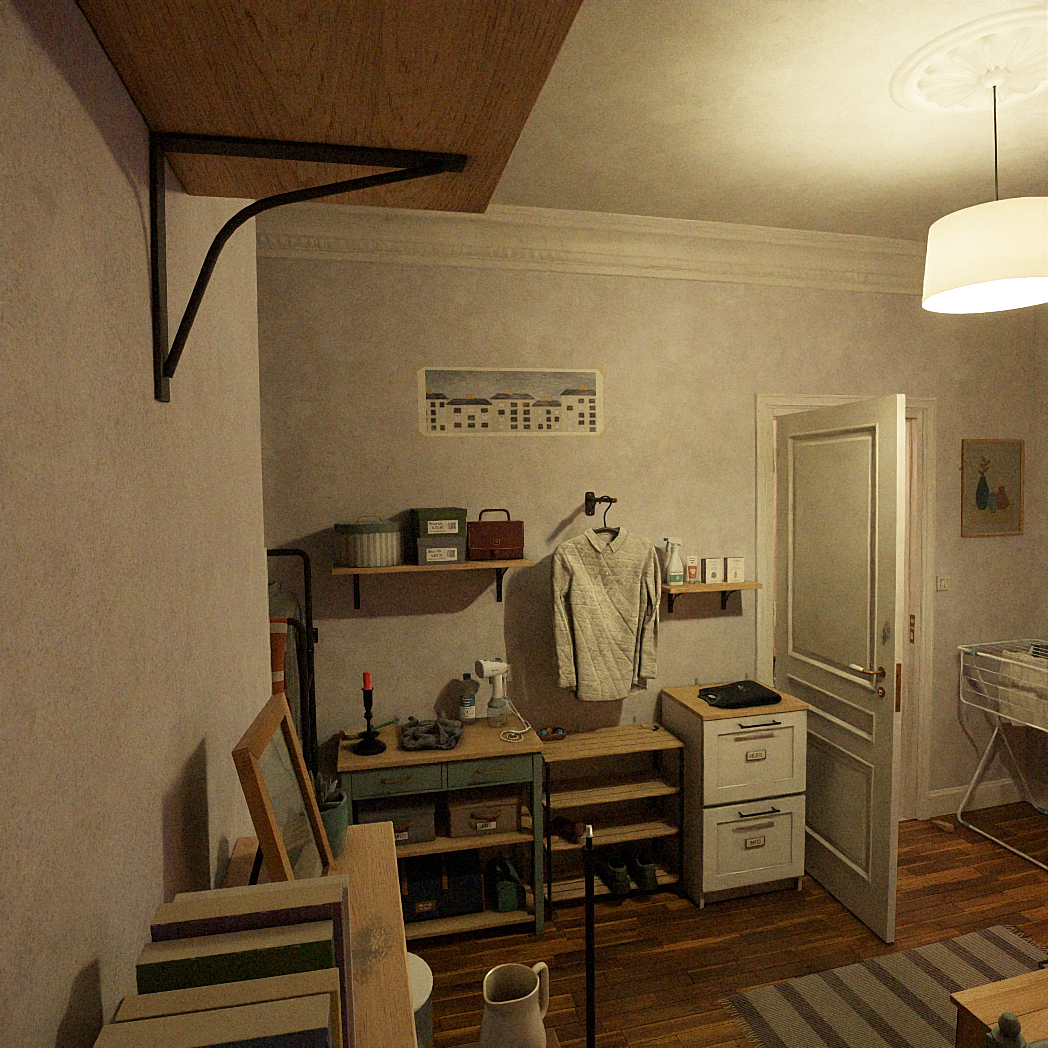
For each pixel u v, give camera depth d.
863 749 2.839
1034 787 3.841
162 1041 0.314
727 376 3.371
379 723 3.063
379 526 2.749
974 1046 1.751
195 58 0.462
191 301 0.577
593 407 3.223
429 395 3.050
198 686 0.688
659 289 3.273
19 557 0.330
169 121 0.542
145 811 0.506
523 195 2.760
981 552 3.765
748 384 3.399
